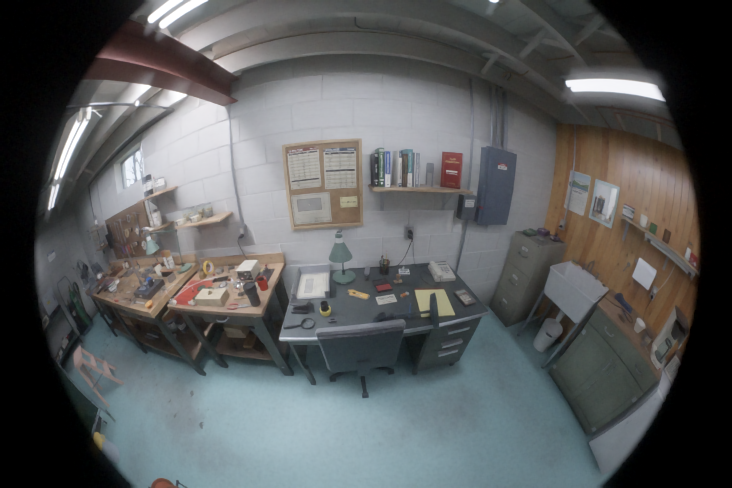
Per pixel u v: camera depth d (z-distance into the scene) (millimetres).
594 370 505
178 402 753
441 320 1013
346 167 1199
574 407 529
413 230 1424
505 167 1204
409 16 401
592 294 897
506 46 440
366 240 1470
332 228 1395
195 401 851
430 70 924
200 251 1312
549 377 982
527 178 1366
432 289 1268
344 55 835
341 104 1012
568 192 1206
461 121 1119
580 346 728
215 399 954
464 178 1328
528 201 1479
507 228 1587
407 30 666
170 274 1036
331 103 1001
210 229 1248
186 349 1130
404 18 415
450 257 1642
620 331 375
